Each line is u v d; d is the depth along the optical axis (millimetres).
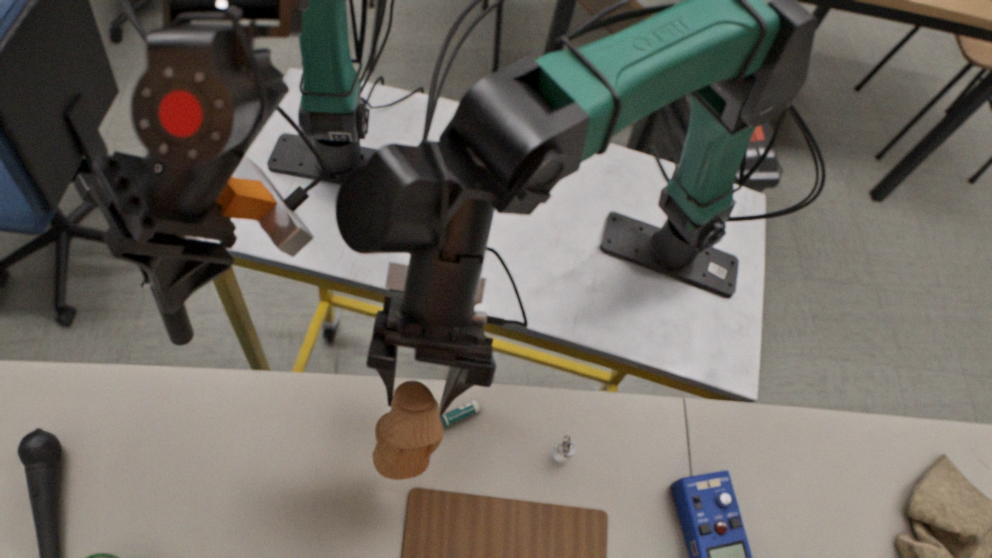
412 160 378
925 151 1742
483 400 743
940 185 2047
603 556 684
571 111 373
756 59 404
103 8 2245
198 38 279
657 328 792
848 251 1921
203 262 441
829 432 739
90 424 726
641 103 402
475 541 687
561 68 383
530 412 739
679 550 690
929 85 2235
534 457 722
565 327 788
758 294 814
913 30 1890
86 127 1322
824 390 1749
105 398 736
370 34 2180
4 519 687
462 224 435
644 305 802
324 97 685
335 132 740
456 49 430
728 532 664
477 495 704
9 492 697
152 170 382
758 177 1446
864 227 1959
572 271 815
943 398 1752
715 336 790
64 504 694
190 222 402
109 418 728
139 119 302
